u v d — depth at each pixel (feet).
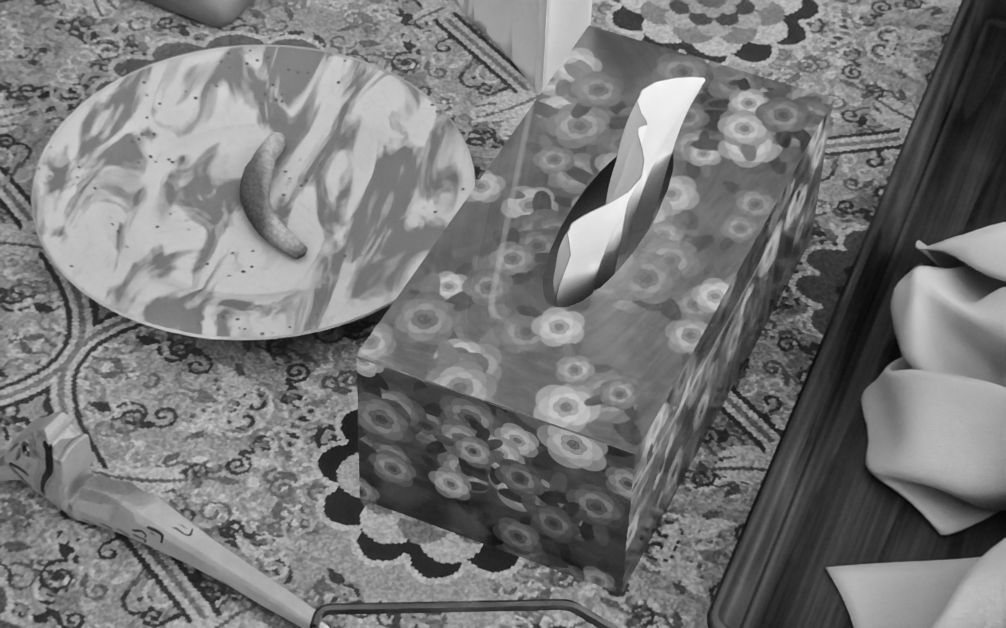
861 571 3.170
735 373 3.429
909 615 3.114
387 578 3.173
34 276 3.568
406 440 3.145
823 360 3.328
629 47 3.550
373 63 3.953
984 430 3.205
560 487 3.074
